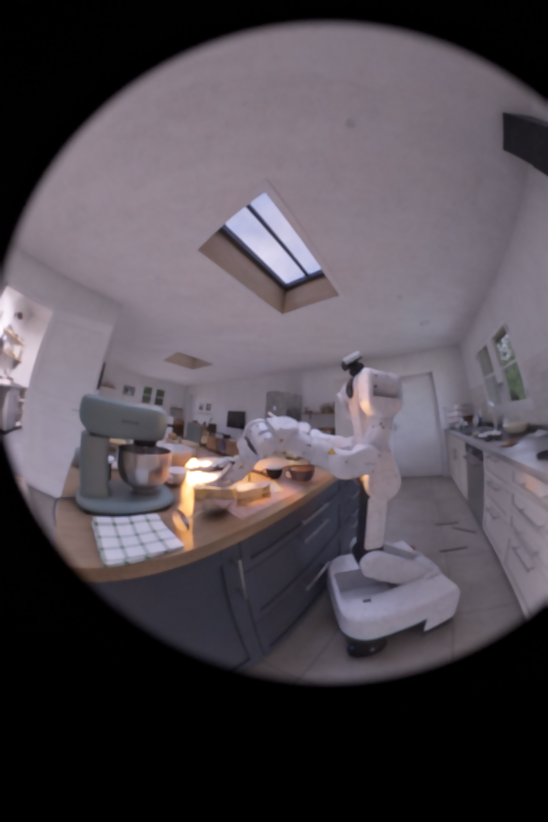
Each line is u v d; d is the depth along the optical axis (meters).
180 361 4.190
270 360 3.738
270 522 0.442
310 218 1.012
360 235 1.139
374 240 1.174
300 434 0.536
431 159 0.588
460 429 2.064
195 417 6.289
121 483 0.314
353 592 0.473
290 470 0.801
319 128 0.499
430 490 2.033
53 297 0.659
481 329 1.969
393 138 0.522
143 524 0.212
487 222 0.863
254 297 1.764
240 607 0.203
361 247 1.241
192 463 0.866
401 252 1.261
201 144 0.465
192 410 6.999
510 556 0.347
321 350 3.240
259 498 0.549
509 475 0.638
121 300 1.464
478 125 0.318
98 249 0.768
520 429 0.974
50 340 0.634
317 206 0.932
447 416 2.753
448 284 1.559
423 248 1.199
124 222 0.694
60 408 0.628
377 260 1.357
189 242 1.047
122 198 0.534
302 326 2.403
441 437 2.714
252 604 0.237
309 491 0.683
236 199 0.826
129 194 0.538
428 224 0.996
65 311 0.832
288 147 0.584
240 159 0.604
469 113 0.278
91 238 0.643
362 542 0.537
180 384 7.071
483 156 0.468
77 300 0.971
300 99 0.354
